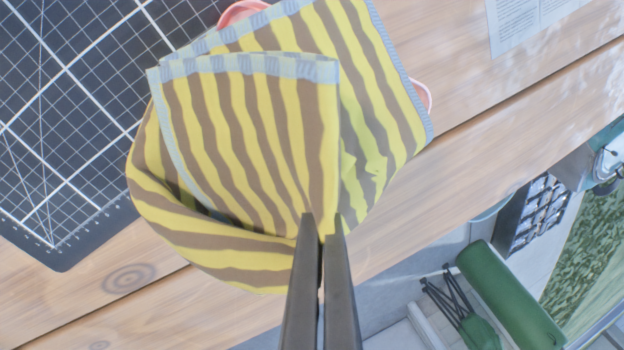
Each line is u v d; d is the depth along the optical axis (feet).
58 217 0.691
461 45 0.828
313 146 0.280
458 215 1.268
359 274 1.245
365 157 0.437
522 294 5.823
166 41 0.586
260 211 0.425
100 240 0.767
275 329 6.041
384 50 0.436
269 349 6.418
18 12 0.452
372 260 1.222
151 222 0.387
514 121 1.080
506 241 6.595
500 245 6.846
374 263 1.238
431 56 0.817
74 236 0.733
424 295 7.456
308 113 0.271
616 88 1.250
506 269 6.282
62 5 0.478
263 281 0.349
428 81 0.858
